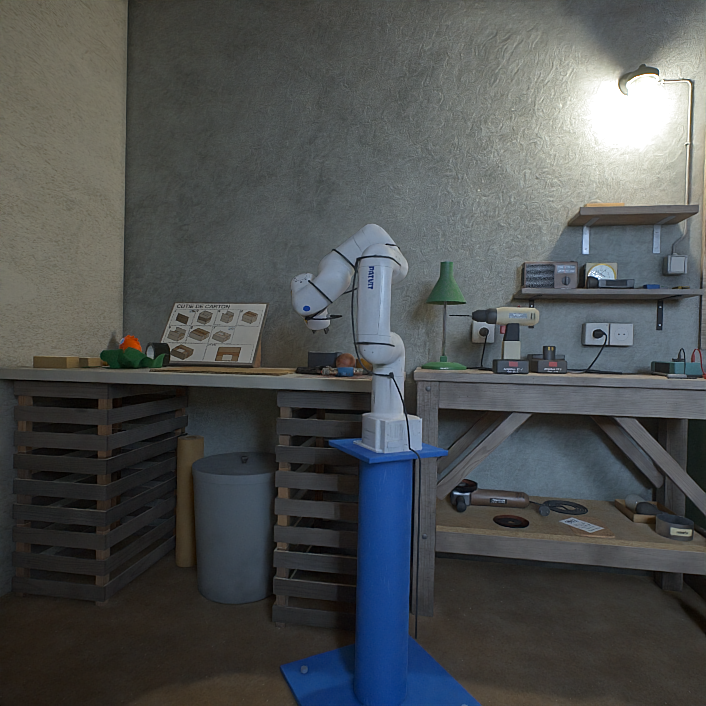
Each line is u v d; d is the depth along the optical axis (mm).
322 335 2070
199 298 2157
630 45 1867
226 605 1595
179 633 1434
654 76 1728
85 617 1506
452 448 1896
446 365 1741
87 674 1248
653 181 1859
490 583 1789
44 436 1588
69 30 1854
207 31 2137
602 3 1881
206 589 1626
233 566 1590
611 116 1880
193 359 1932
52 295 1803
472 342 1964
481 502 1736
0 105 1569
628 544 1462
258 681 1236
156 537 1855
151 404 1799
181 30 2157
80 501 1914
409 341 2012
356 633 1176
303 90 2072
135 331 2207
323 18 2055
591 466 1905
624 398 1459
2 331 1597
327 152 2058
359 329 1074
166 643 1384
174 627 1464
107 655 1325
